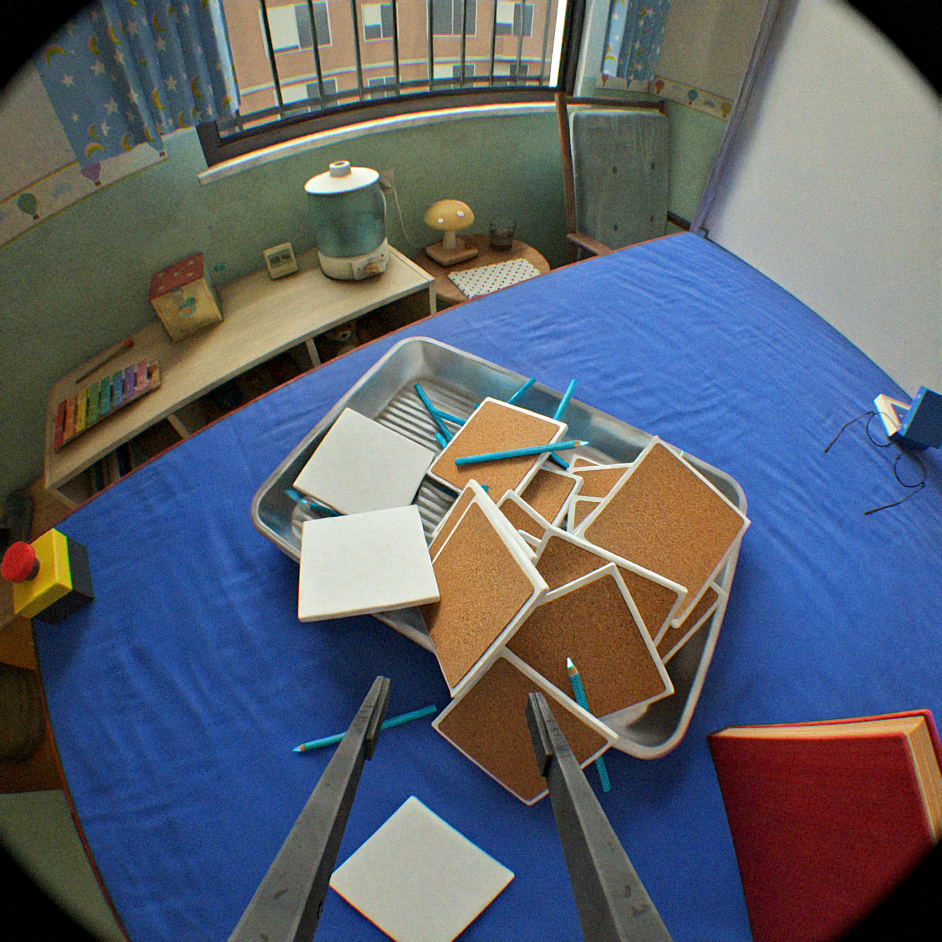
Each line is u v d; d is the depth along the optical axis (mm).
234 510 373
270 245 912
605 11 808
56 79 301
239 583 334
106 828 199
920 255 392
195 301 733
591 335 520
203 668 290
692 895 197
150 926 160
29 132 372
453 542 292
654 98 1156
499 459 359
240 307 838
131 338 796
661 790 249
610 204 1086
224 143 682
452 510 323
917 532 366
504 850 228
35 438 766
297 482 342
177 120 473
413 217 1113
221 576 336
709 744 265
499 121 997
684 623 260
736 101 492
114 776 226
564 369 483
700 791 245
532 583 219
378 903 197
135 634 298
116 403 647
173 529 358
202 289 723
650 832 231
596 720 225
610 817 240
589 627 239
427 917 193
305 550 307
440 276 1061
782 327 574
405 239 1159
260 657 301
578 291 576
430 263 1099
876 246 452
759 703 280
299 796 244
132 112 408
